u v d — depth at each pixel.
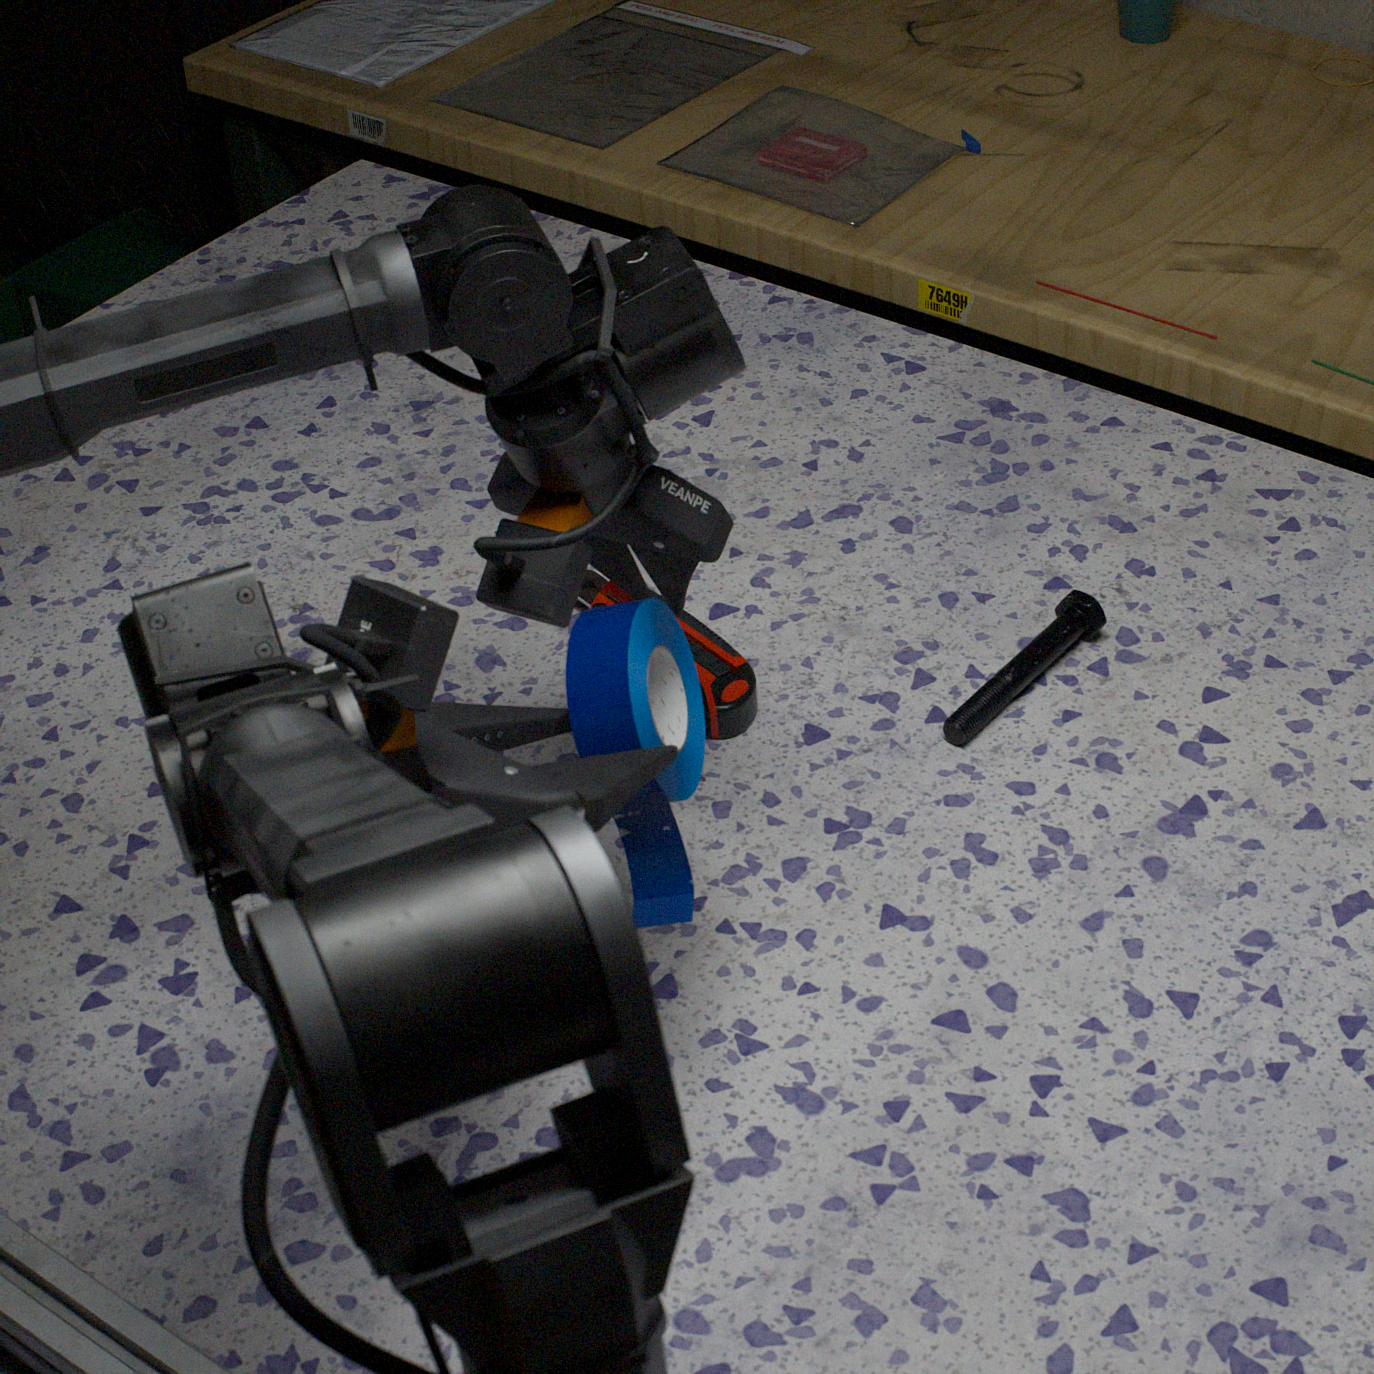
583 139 1.885
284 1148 1.067
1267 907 1.205
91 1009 1.134
